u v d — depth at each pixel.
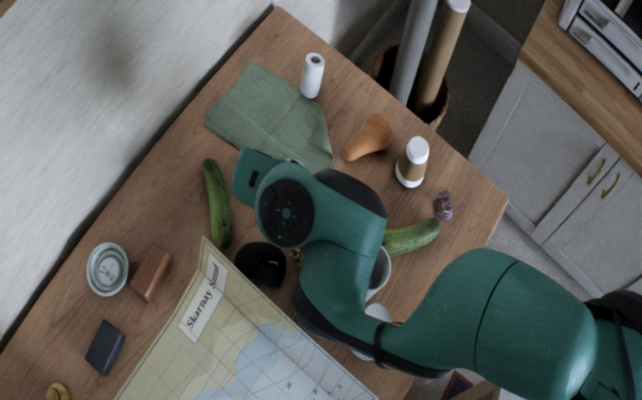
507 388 0.484
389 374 0.993
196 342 0.985
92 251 1.030
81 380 0.933
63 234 1.004
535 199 1.770
